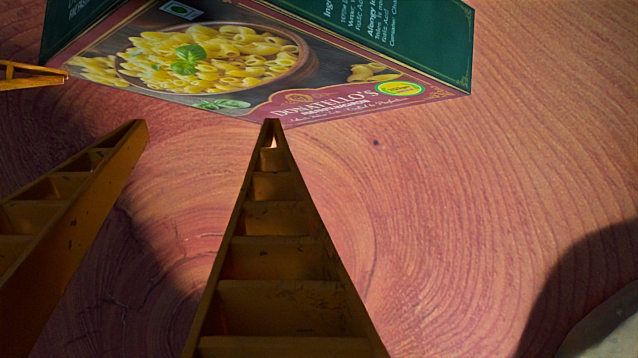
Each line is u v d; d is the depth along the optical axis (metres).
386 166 0.468
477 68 0.460
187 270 0.495
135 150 0.140
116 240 0.510
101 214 0.121
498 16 0.459
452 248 0.453
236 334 0.093
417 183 0.462
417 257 0.458
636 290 0.390
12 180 0.535
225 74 0.202
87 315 0.510
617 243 0.430
